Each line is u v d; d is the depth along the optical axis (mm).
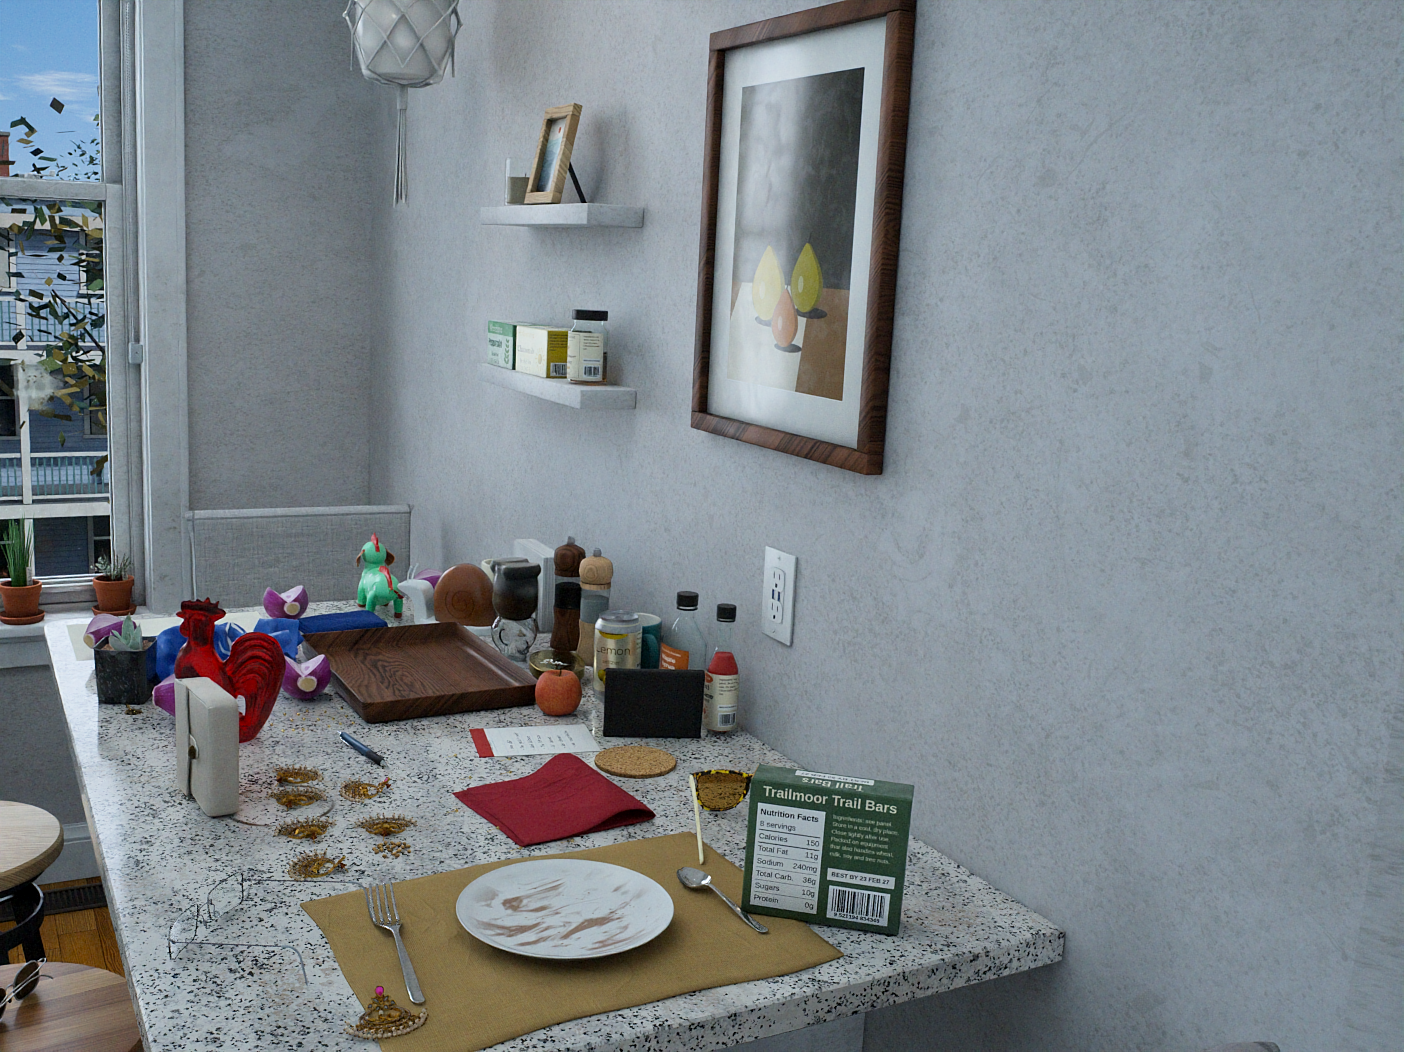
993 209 1370
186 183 3135
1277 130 1072
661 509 2042
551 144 2203
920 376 1486
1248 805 1127
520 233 2488
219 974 1160
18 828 2124
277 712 1821
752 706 1834
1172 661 1193
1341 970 1054
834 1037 1610
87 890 3237
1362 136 1007
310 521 2837
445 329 2884
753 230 1753
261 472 3338
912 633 1519
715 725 1814
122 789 1538
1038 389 1326
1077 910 1309
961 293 1419
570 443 2330
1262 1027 1123
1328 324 1041
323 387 3371
